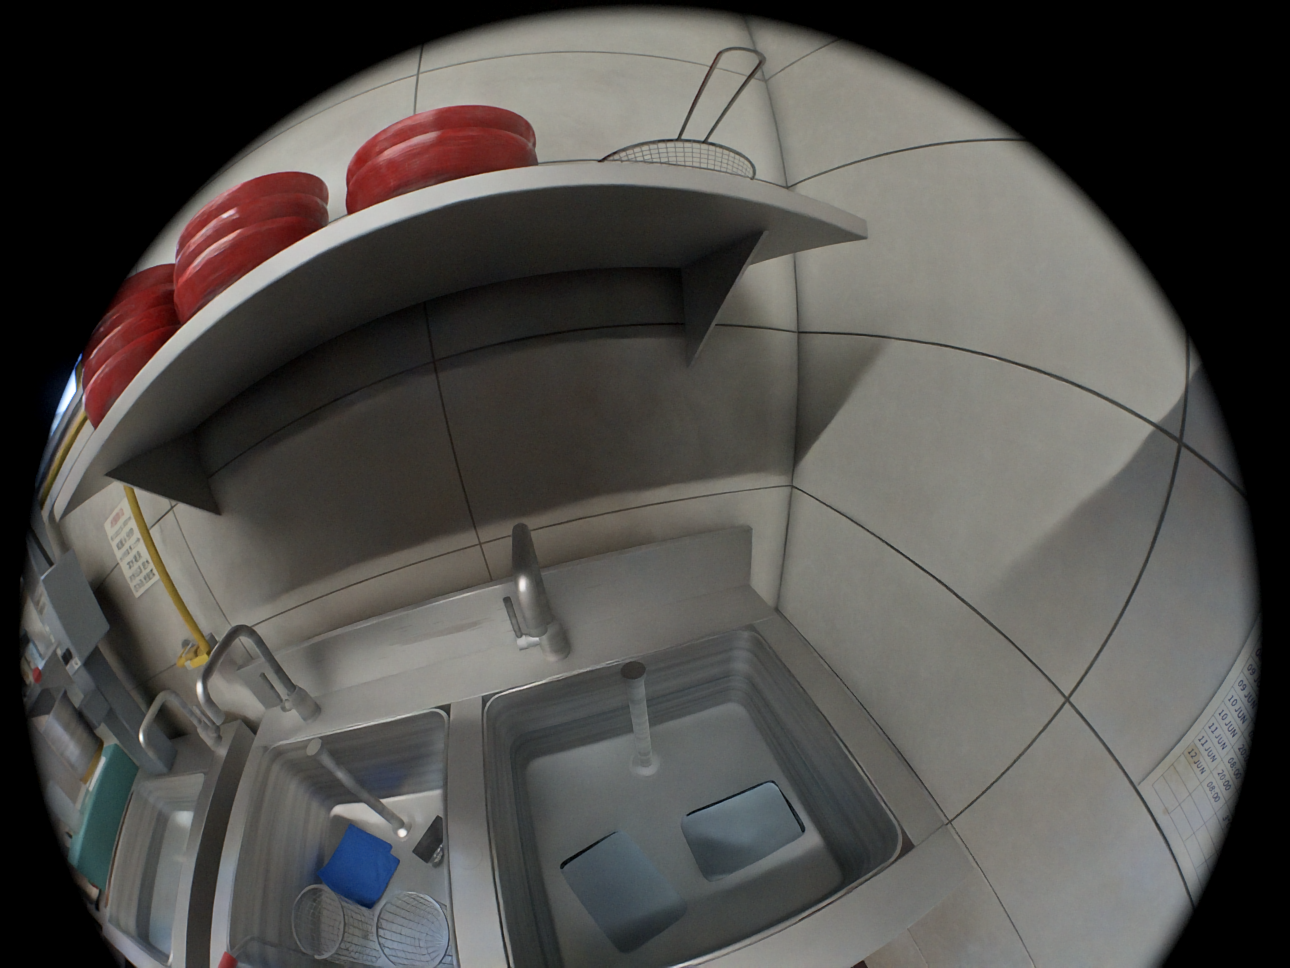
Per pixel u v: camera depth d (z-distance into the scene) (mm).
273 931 277
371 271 171
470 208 133
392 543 520
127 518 210
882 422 411
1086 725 196
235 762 491
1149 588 111
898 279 260
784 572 793
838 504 565
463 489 514
